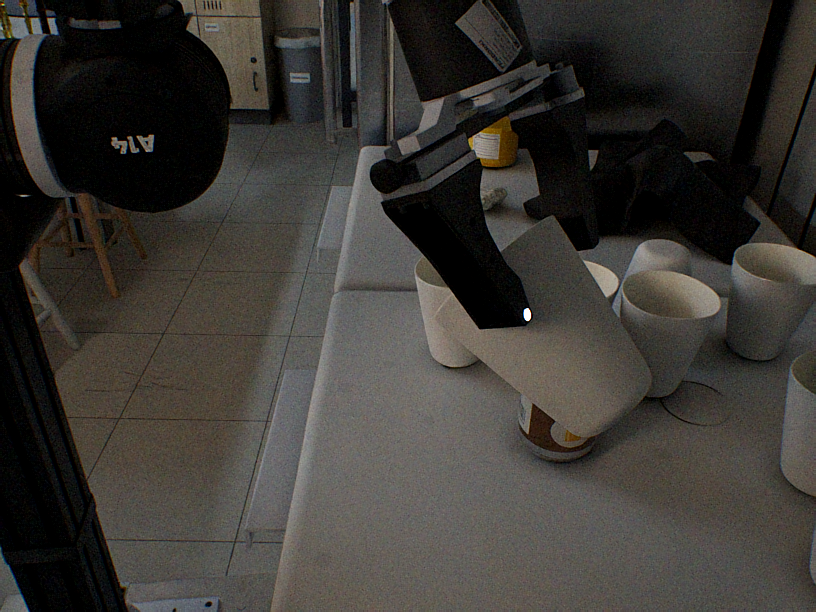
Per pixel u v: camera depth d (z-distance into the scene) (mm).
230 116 3974
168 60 430
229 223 2958
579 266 361
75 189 465
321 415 633
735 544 522
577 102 390
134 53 421
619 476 577
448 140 303
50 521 633
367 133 1251
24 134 425
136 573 1539
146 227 2915
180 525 1649
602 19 1147
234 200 3148
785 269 708
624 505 552
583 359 345
